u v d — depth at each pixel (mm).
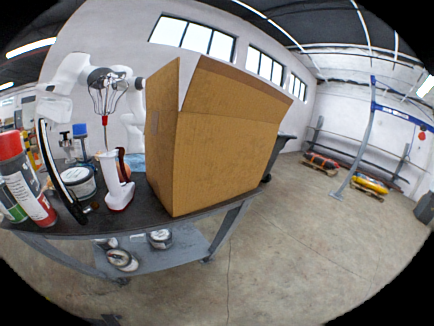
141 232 241
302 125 4770
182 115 175
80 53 163
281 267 622
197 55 1712
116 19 641
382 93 1772
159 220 246
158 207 288
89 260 445
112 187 234
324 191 1965
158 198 316
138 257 496
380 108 869
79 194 225
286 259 706
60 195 131
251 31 1777
